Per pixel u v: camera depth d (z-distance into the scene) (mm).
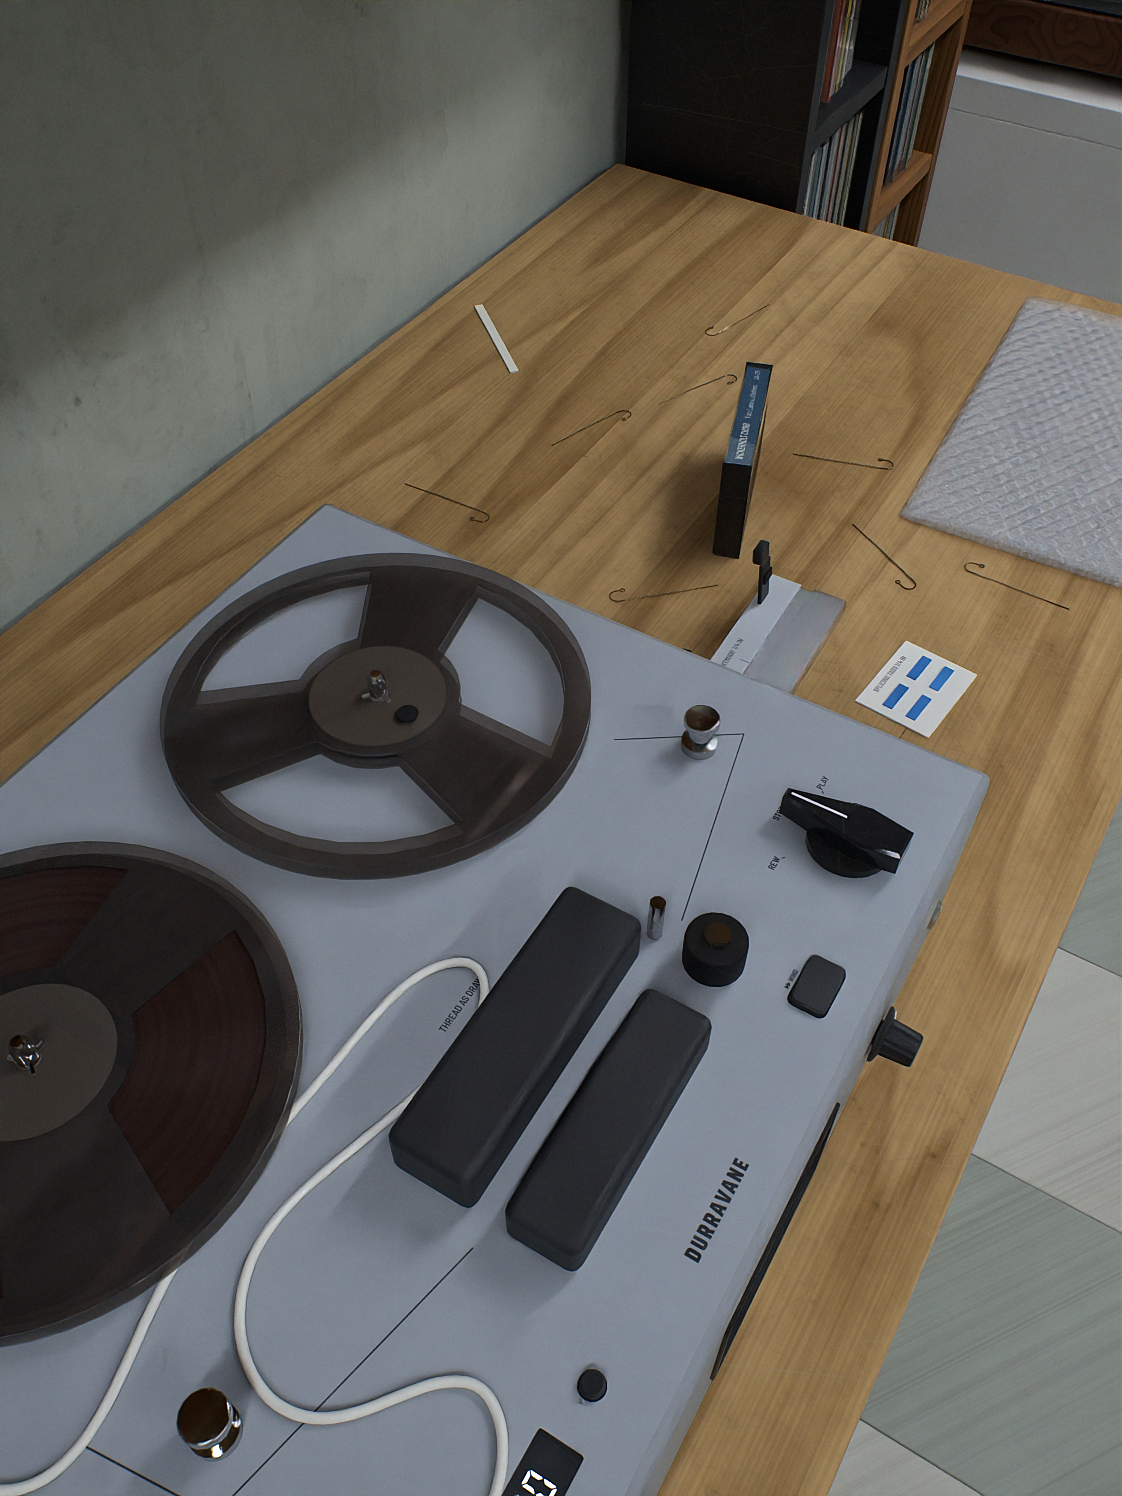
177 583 767
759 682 553
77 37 643
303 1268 389
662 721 537
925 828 501
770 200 1100
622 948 437
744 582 771
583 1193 384
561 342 944
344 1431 359
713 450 858
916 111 1314
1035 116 1360
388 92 861
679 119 1096
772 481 836
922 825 502
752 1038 440
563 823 501
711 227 1060
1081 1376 1223
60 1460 351
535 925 470
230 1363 371
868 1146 538
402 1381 368
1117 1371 1227
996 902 620
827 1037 441
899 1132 542
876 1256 508
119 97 679
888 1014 500
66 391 728
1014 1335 1247
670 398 896
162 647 564
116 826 499
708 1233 396
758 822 502
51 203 669
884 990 455
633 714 540
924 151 1392
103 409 757
